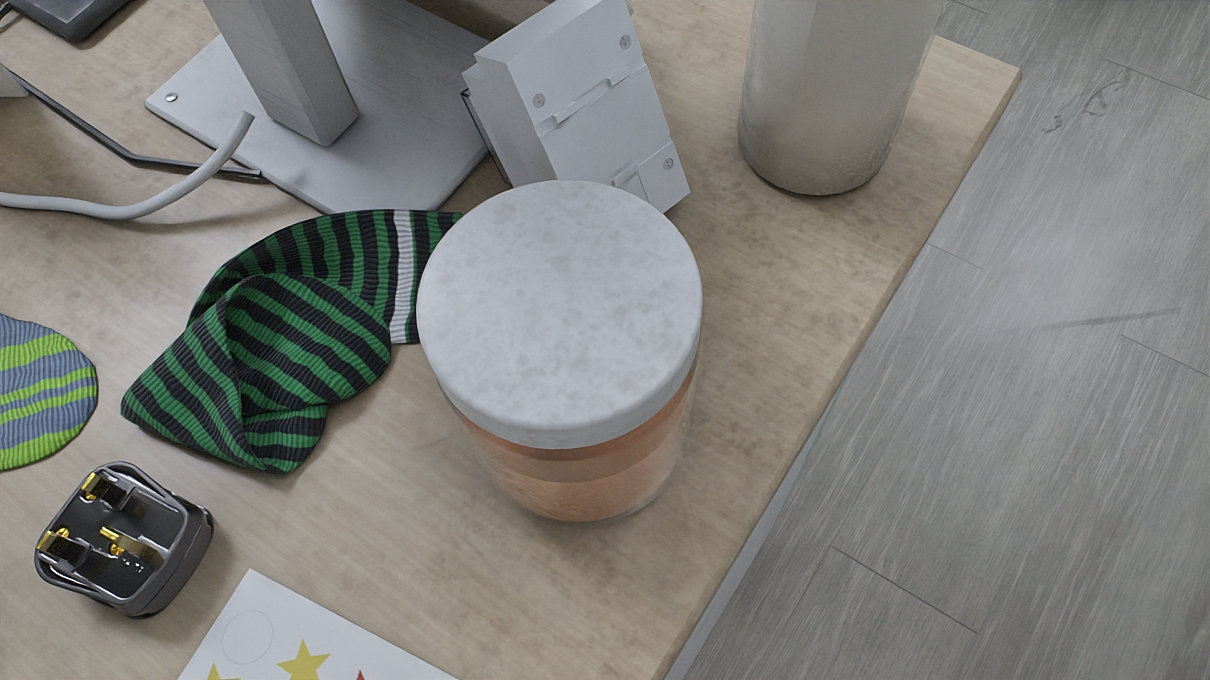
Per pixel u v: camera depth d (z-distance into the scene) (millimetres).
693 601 305
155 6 453
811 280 360
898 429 1112
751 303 357
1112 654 980
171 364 329
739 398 338
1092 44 1382
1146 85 1340
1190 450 1080
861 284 358
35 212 397
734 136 396
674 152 355
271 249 356
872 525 1059
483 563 315
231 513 328
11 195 395
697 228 375
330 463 335
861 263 363
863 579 1031
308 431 334
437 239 371
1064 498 1062
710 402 338
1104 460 1080
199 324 329
